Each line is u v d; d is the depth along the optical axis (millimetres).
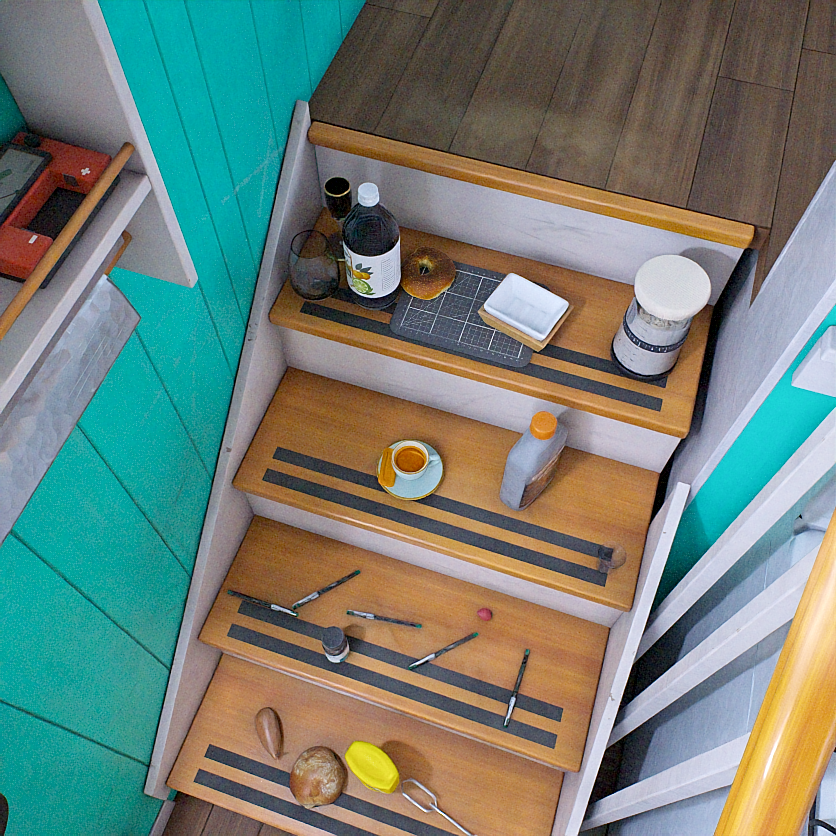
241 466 1453
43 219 710
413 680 1461
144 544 1227
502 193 1332
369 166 1376
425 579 1551
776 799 679
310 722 1606
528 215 1354
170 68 943
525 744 1411
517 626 1509
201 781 1554
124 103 683
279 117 1266
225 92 1081
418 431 1489
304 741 1589
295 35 1241
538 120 1339
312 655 1480
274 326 1432
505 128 1330
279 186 1327
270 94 1213
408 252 1448
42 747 1104
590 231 1341
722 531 1349
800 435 1064
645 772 1484
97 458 1027
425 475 1438
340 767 1536
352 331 1365
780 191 1266
